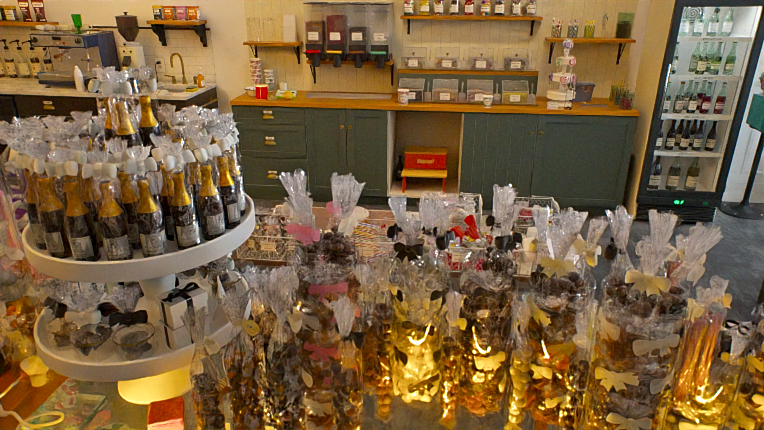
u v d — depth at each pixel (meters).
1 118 4.859
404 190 4.825
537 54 4.688
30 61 5.316
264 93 4.674
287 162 4.787
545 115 4.358
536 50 4.679
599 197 4.564
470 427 2.487
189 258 0.967
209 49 5.050
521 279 2.788
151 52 5.130
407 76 4.691
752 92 4.625
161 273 0.948
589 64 4.669
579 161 4.471
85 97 4.725
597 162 4.456
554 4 4.528
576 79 4.391
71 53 4.924
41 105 4.805
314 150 4.722
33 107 4.822
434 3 4.639
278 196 5.000
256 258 2.966
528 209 3.320
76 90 4.795
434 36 4.739
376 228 3.031
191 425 2.500
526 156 4.502
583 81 4.726
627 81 4.711
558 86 4.767
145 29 5.056
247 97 4.764
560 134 4.408
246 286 1.249
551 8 4.542
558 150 4.459
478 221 3.415
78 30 4.659
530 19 4.473
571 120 4.348
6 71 5.386
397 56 4.841
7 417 1.160
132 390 1.201
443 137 5.070
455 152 5.110
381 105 4.484
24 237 1.006
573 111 4.310
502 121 4.418
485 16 4.538
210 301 1.222
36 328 1.103
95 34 4.807
